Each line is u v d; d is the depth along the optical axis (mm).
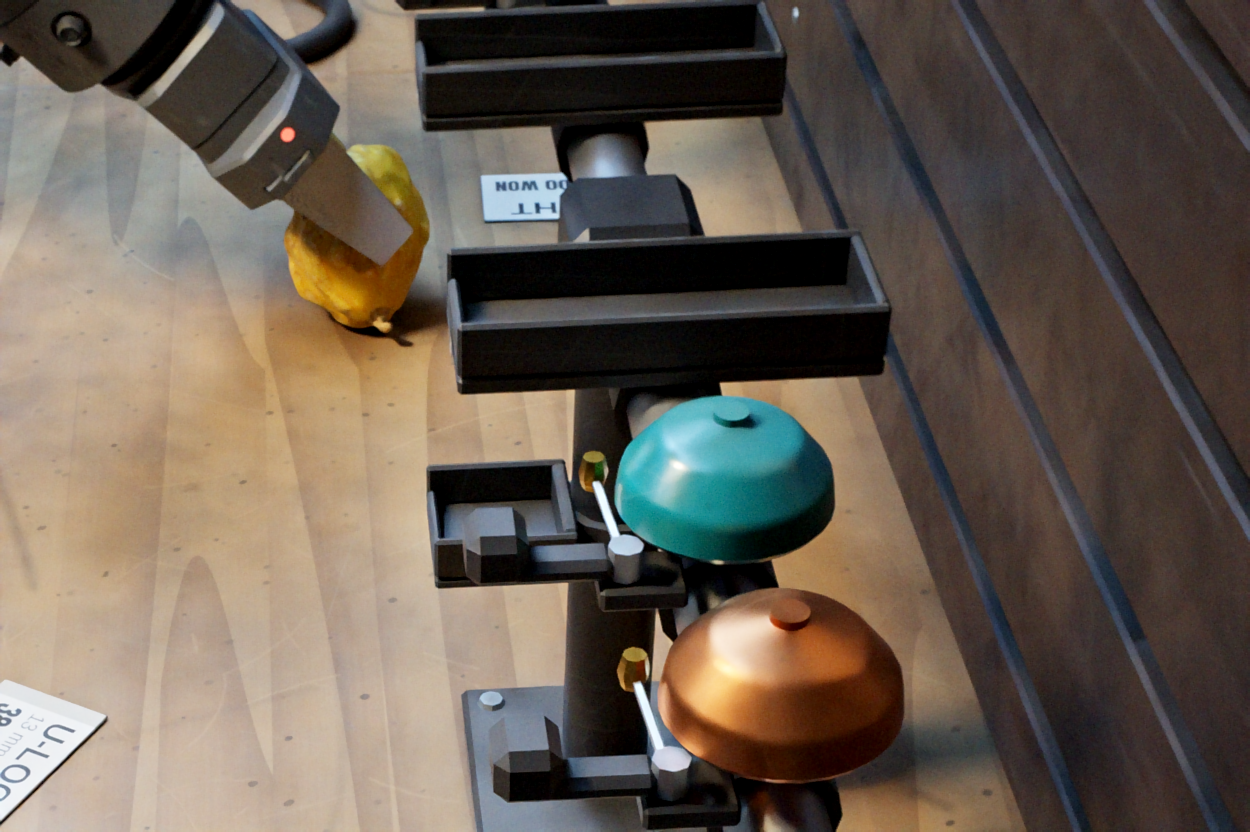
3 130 1220
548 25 741
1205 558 607
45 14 923
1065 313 710
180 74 946
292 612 904
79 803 825
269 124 951
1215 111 586
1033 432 752
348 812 817
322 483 969
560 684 866
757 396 1008
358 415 1006
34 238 1132
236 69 951
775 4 1117
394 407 1010
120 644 892
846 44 977
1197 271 603
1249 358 573
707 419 536
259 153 955
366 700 863
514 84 712
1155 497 641
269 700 864
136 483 973
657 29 743
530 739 481
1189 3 600
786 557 921
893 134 909
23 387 1031
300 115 953
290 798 824
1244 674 585
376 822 813
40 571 929
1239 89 588
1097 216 698
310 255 1026
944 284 844
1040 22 721
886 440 940
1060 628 729
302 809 819
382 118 1217
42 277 1104
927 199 868
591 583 752
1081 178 690
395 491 963
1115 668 680
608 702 781
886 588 904
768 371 607
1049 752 751
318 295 1043
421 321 1063
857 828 803
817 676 471
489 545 535
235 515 953
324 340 1053
